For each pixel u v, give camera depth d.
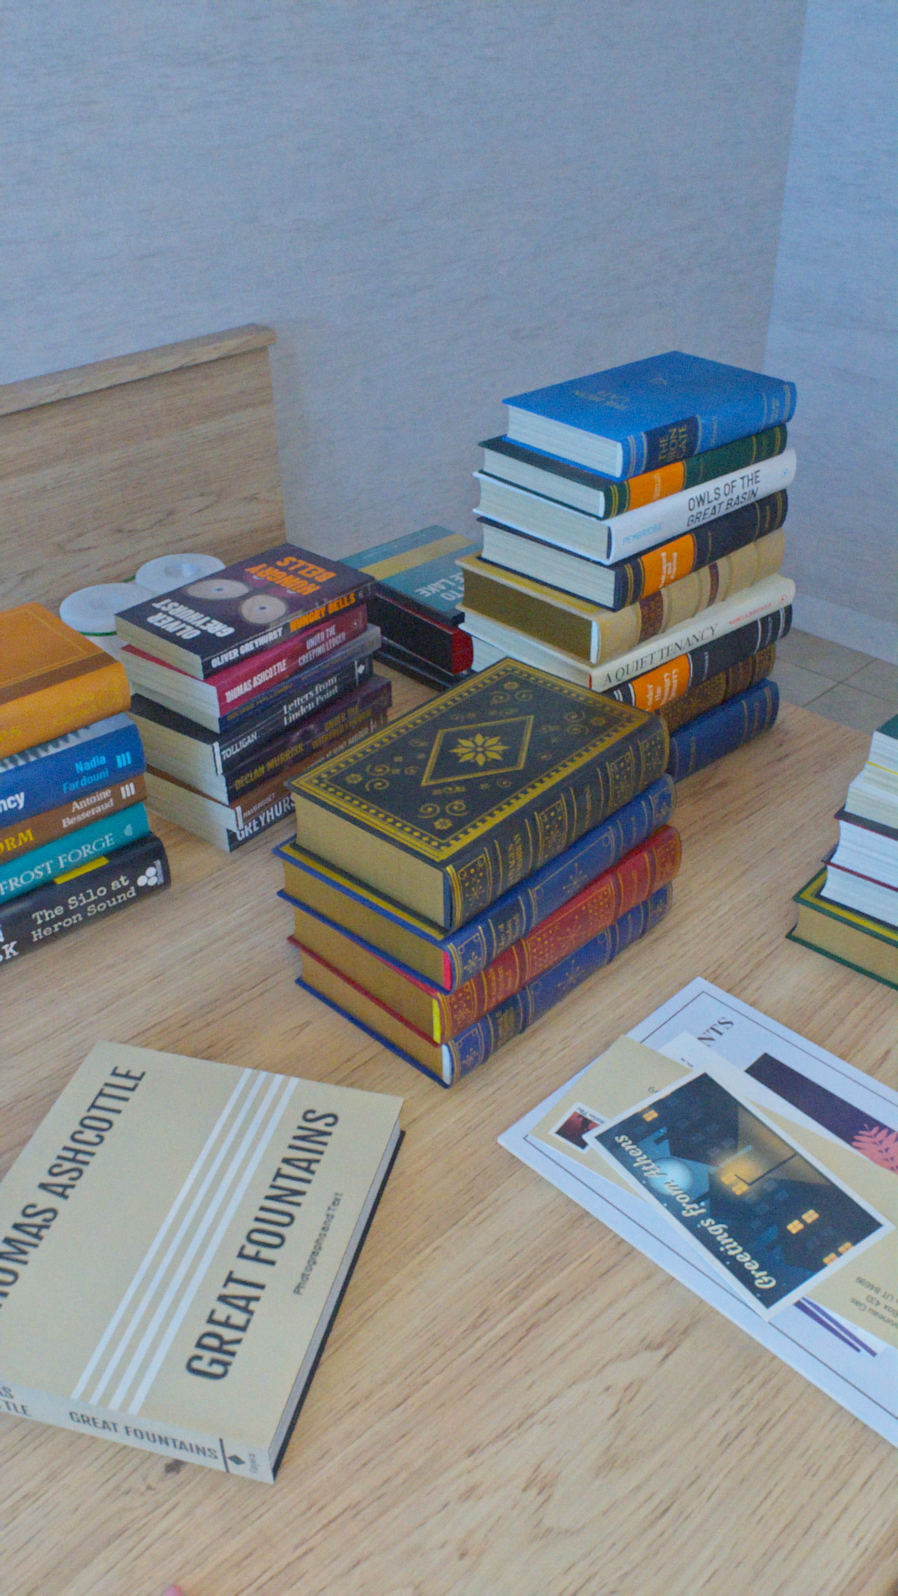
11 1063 0.832
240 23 1.610
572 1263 0.702
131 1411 0.604
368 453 2.050
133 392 1.662
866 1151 0.756
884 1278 0.683
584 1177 0.744
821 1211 0.716
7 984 0.894
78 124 1.519
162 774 1.024
